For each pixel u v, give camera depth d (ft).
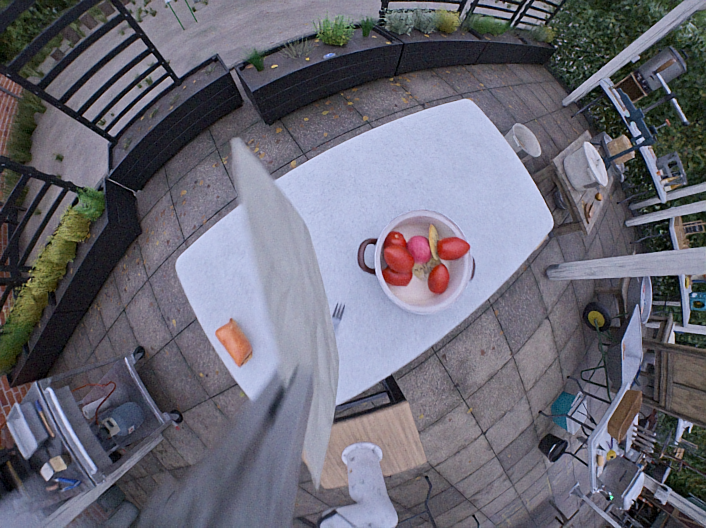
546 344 4.603
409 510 3.969
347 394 1.834
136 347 3.750
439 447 4.202
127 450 3.222
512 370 4.469
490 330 4.479
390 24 3.481
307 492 3.836
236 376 1.764
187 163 4.211
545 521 4.155
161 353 3.844
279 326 0.328
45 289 2.029
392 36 3.418
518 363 4.495
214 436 3.787
